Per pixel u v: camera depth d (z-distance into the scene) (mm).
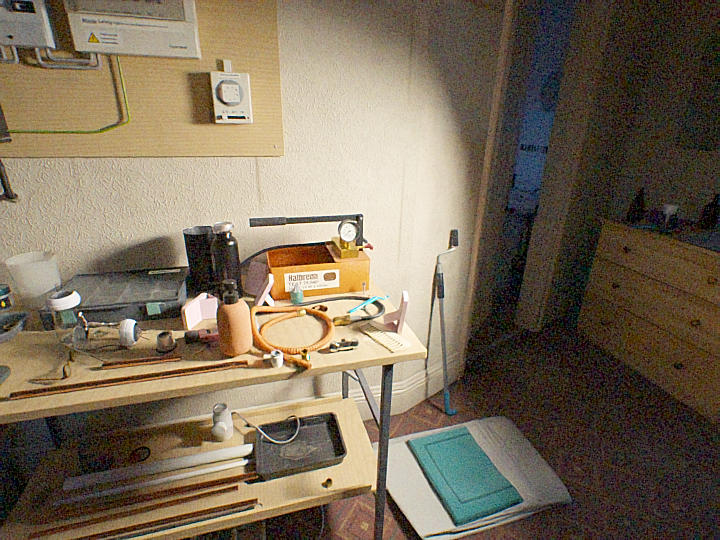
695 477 1576
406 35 1270
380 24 1237
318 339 999
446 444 1661
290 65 1210
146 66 1098
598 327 2426
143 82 1110
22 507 1148
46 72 1043
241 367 882
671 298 1978
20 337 978
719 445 1736
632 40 2246
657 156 2498
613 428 1819
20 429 1407
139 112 1134
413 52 1296
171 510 1149
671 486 1534
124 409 1491
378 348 966
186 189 1261
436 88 1387
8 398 771
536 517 1402
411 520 1331
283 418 1508
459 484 1485
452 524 1339
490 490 1448
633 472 1592
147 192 1233
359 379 1312
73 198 1183
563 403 1973
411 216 1520
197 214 1299
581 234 2666
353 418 1516
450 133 1507
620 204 2779
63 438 1371
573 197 2399
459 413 1890
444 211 1633
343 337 1011
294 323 1073
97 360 895
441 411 1900
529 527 1367
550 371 2223
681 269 1919
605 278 2347
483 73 1520
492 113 1617
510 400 1985
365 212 1461
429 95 1376
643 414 1910
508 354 2375
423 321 1786
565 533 1350
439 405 1939
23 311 1104
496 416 1850
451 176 1591
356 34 1229
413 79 1328
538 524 1378
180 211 1281
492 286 2709
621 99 2400
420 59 1310
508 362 2296
